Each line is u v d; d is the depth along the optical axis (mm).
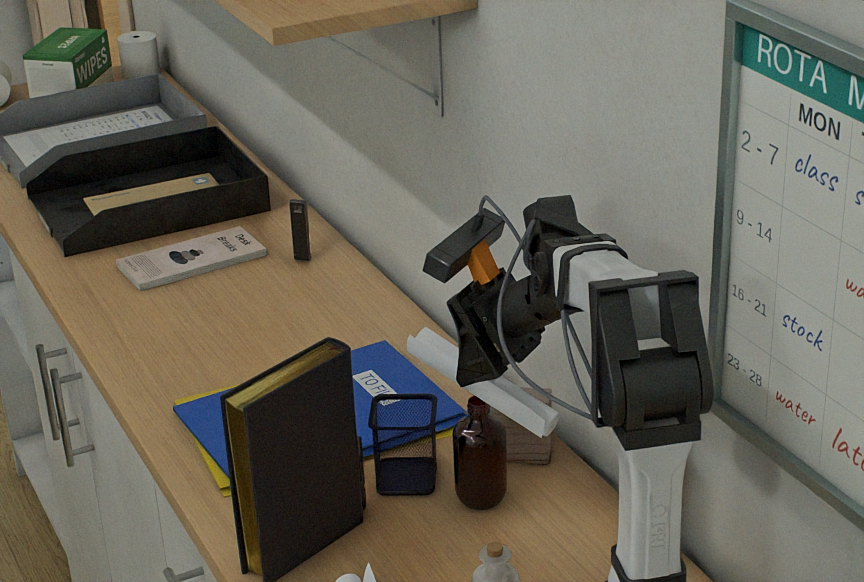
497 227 1683
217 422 1965
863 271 1342
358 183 2392
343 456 1727
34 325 2564
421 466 1882
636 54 1594
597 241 1535
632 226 1687
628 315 1312
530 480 1864
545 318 1627
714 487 1670
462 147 2024
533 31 1776
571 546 1748
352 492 1760
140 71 3107
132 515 2191
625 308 1313
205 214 2500
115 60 4378
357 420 1965
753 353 1525
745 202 1473
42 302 2431
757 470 1586
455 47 1968
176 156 2705
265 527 1658
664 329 1346
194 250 2402
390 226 2318
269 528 1663
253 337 2181
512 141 1892
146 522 2108
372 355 2109
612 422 1310
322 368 1654
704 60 1489
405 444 1935
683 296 1324
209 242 2426
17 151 2770
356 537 1768
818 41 1303
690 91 1523
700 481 1694
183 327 2210
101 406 2194
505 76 1866
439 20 1988
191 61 3036
